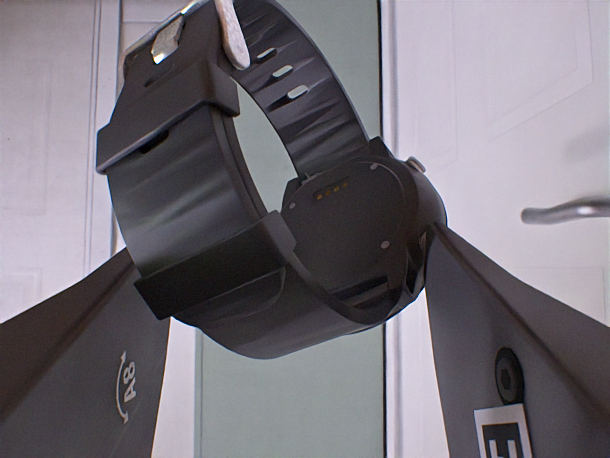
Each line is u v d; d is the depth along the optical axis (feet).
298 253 0.401
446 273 0.296
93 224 5.935
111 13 6.161
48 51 6.101
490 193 2.451
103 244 5.925
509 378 0.215
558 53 1.857
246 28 0.382
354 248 0.370
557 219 1.504
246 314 0.251
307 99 0.440
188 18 0.304
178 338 5.966
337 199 0.410
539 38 1.977
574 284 1.752
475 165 2.630
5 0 6.112
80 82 6.100
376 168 0.403
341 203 0.404
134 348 0.267
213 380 4.338
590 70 1.675
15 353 0.190
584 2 1.700
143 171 0.249
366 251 0.362
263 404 4.354
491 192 2.440
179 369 5.938
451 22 2.958
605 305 1.601
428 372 3.320
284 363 4.397
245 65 0.272
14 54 6.066
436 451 3.142
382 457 4.394
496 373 0.230
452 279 0.286
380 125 4.811
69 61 6.111
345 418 4.398
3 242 5.874
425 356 3.387
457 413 0.282
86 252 5.927
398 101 4.179
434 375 3.201
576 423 0.170
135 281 0.254
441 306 0.306
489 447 0.238
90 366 0.217
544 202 1.968
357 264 0.360
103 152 0.261
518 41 2.145
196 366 4.341
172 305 0.251
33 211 5.921
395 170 0.392
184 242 0.242
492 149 2.430
